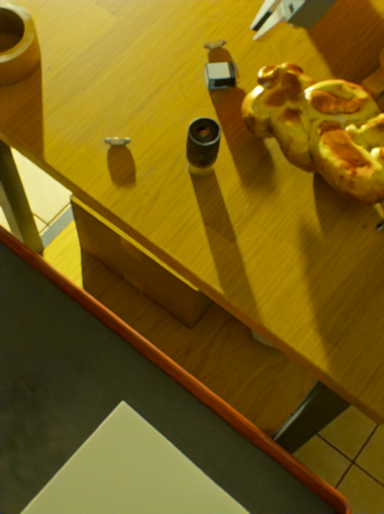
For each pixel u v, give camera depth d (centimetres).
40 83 92.0
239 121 90.9
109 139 88.0
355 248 84.3
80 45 94.8
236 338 143.9
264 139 90.0
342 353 79.0
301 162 84.1
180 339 143.3
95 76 92.9
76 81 92.4
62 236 151.5
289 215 85.7
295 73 85.4
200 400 78.3
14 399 77.2
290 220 85.5
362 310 81.2
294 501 74.1
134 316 144.9
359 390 77.4
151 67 93.8
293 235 84.7
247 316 80.5
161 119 90.6
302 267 83.0
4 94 91.1
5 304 81.6
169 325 144.4
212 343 143.3
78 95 91.5
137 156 88.2
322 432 156.9
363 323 80.5
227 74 91.2
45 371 78.6
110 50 94.7
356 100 84.8
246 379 140.6
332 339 79.6
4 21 93.1
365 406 77.1
